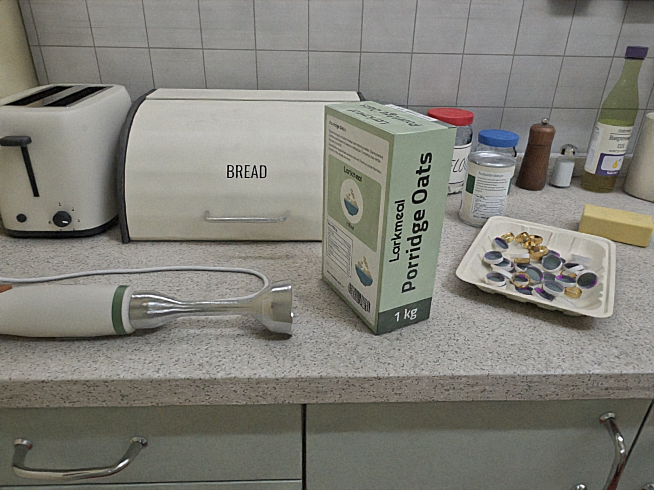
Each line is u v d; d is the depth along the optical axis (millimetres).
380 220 482
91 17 869
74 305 499
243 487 585
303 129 738
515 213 858
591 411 549
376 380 487
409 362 501
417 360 504
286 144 724
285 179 712
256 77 928
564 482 606
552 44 923
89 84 852
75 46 890
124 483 576
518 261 658
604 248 696
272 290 515
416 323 561
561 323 568
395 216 474
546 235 745
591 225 771
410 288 530
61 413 517
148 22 876
